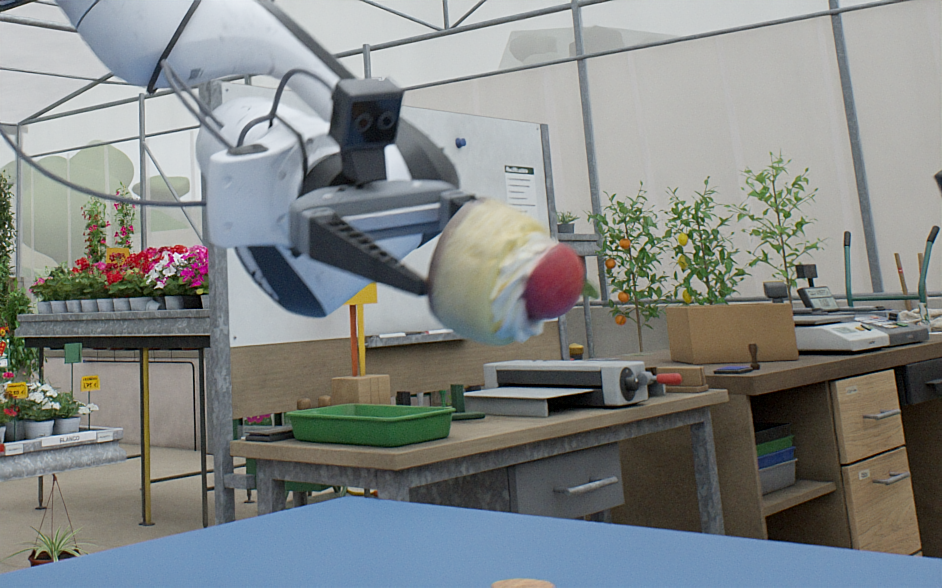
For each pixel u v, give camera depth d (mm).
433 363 2505
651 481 2793
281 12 1006
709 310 3131
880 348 3388
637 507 2807
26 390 4362
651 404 2359
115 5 965
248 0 1002
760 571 1186
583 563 1250
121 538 5864
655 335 7597
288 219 850
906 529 3144
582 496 2219
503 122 2865
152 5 964
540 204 2911
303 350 2240
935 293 6593
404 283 679
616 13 8221
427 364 2491
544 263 649
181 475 6430
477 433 1997
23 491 7469
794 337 3111
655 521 2773
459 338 2533
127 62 973
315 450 1903
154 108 11437
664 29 7961
